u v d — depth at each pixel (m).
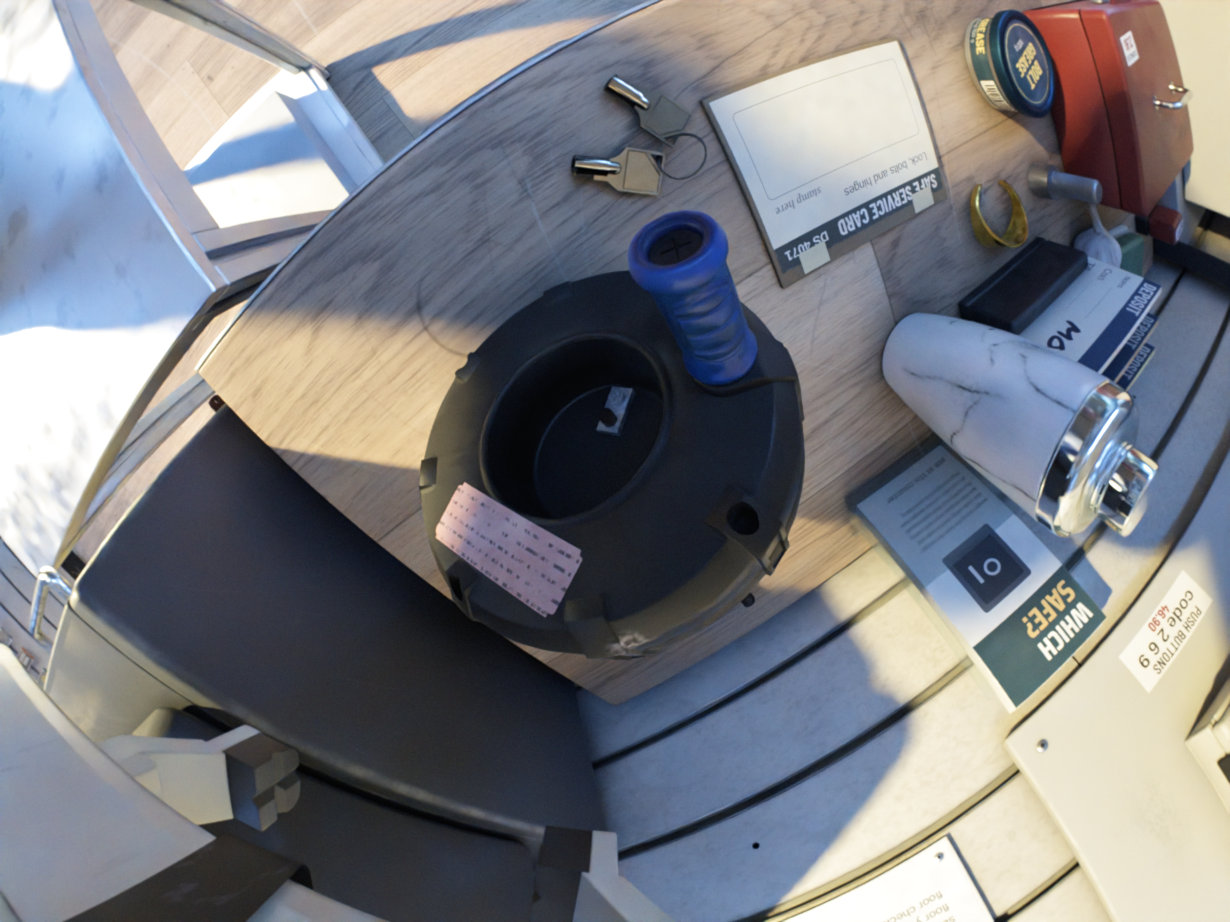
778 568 0.389
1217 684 0.111
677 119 0.203
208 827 0.109
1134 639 0.191
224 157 0.564
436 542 0.181
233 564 0.203
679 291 0.110
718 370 0.142
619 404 0.203
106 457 0.206
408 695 0.266
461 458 0.193
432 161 0.194
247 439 0.263
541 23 0.768
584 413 0.215
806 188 0.233
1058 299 0.251
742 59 0.194
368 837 0.177
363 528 0.282
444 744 0.262
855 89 0.206
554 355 0.198
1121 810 0.122
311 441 0.246
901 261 0.272
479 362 0.214
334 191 0.663
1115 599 0.232
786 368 0.154
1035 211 0.271
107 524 1.034
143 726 0.130
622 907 0.053
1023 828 0.177
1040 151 0.243
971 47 0.189
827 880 0.237
